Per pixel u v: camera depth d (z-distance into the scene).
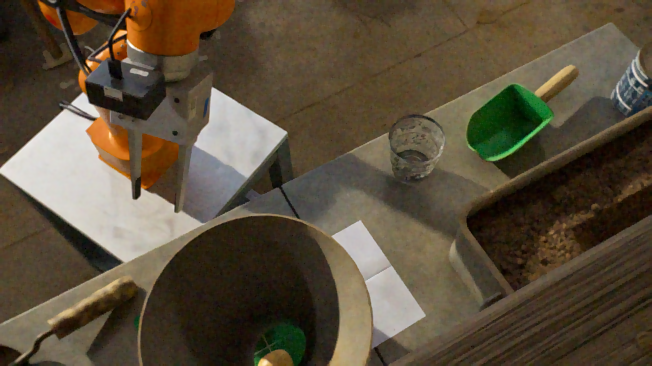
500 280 0.842
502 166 1.078
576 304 0.095
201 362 0.615
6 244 1.901
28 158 1.293
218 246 0.621
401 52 2.197
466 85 2.127
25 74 2.188
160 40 0.702
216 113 1.333
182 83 0.745
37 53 2.229
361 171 1.080
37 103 2.132
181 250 0.604
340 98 2.115
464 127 1.115
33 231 1.918
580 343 0.093
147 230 1.214
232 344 0.656
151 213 1.230
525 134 1.089
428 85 2.131
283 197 1.061
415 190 1.061
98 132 1.229
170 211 1.231
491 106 1.089
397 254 1.009
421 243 1.017
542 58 1.180
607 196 0.923
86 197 1.249
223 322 0.651
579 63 1.172
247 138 1.303
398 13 2.277
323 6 2.301
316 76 2.159
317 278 0.627
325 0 2.314
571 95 1.141
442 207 1.045
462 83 2.131
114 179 1.266
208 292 0.633
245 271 0.644
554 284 0.097
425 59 2.181
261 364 0.892
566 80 1.107
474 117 1.074
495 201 0.922
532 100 1.075
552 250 0.886
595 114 1.121
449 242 1.017
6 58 2.221
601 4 2.267
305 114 2.089
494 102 1.089
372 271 0.997
